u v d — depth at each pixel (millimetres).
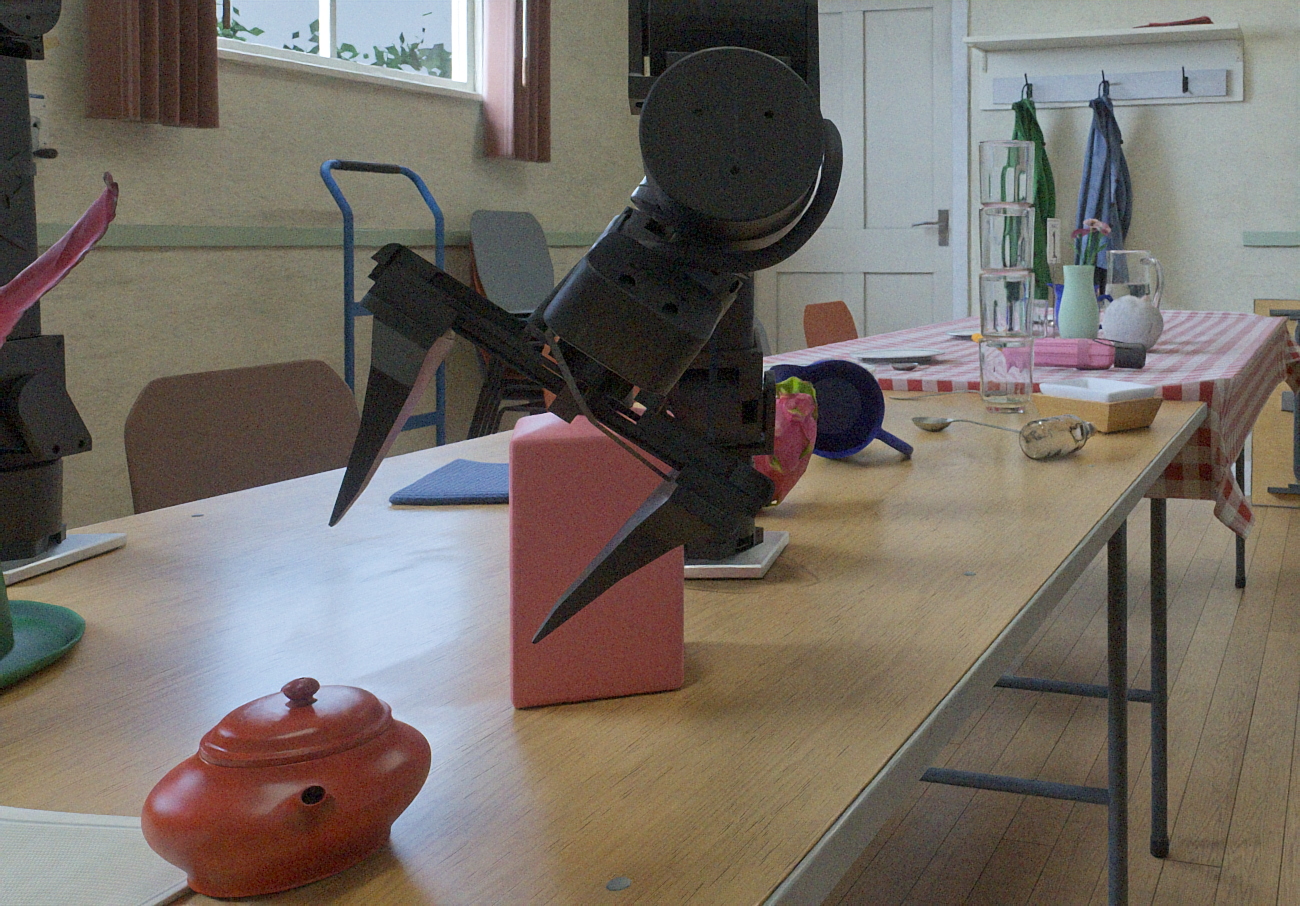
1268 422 4319
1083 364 1996
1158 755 1829
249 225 3273
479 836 436
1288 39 4404
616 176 4911
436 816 452
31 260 801
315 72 3427
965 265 4735
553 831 440
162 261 3035
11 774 505
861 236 4953
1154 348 2430
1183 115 4510
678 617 577
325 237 3495
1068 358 1996
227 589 749
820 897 428
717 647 640
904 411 1529
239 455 1569
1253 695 2488
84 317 2855
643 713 551
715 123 408
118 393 2931
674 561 576
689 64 409
